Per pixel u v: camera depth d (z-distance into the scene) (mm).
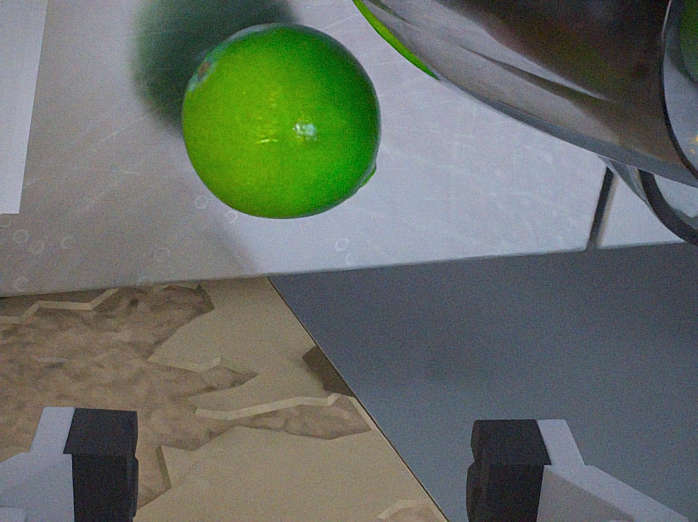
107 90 389
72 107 387
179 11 387
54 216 401
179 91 399
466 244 473
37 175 392
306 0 402
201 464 362
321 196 374
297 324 437
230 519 343
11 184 363
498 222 474
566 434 206
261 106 358
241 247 434
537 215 480
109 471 194
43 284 411
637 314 732
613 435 619
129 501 201
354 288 711
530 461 198
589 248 799
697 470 602
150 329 424
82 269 414
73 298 431
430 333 681
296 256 445
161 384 397
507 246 481
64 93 384
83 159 396
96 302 432
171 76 395
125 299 438
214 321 431
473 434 212
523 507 199
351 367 640
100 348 410
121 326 423
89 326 420
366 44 418
